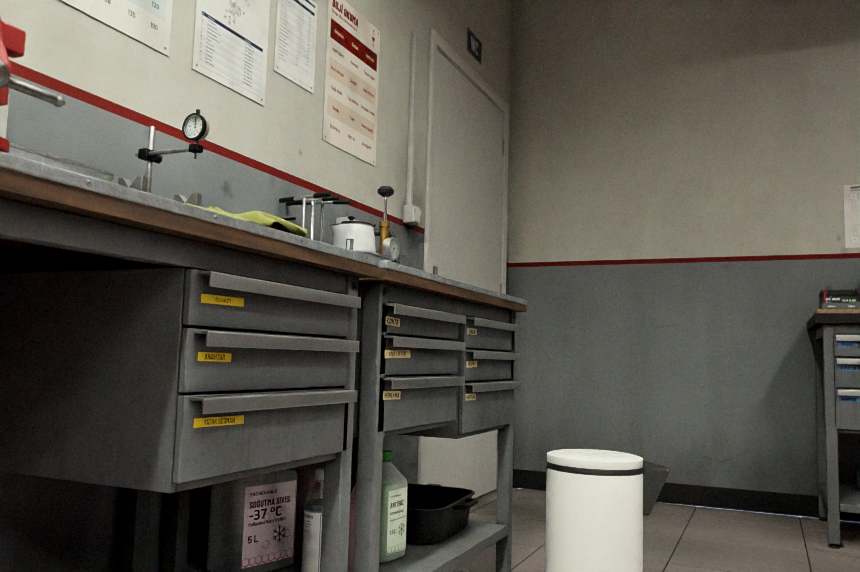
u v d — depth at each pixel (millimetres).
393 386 1576
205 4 1929
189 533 1847
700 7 3894
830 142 3577
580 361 3955
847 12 3606
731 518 3375
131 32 1701
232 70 2023
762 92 3726
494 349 2244
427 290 1769
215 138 1960
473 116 3718
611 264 3942
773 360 3578
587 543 1913
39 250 1239
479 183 3780
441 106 3349
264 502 1755
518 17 4310
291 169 2273
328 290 1406
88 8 1593
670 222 3841
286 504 1807
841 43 3603
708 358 3698
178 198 1544
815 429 3475
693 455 3679
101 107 1624
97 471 1095
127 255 965
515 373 4093
